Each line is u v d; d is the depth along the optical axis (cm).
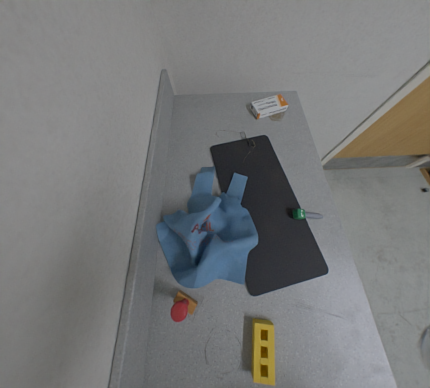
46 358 14.7
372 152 121.6
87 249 19.7
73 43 19.0
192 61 57.3
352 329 31.1
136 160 32.3
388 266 115.6
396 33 52.3
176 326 31.5
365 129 93.9
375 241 122.4
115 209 25.2
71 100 18.4
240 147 48.0
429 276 112.9
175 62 57.3
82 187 19.3
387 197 136.5
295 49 55.3
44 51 15.7
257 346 28.6
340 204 134.3
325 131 96.2
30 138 14.2
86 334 19.0
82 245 19.0
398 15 48.2
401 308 105.7
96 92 22.3
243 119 53.1
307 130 51.0
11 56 13.1
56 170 16.3
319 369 28.9
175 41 51.6
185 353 29.9
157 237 37.1
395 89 71.7
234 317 32.0
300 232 38.1
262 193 42.1
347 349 30.0
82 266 18.9
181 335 30.9
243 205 40.8
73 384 17.1
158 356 29.7
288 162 46.3
